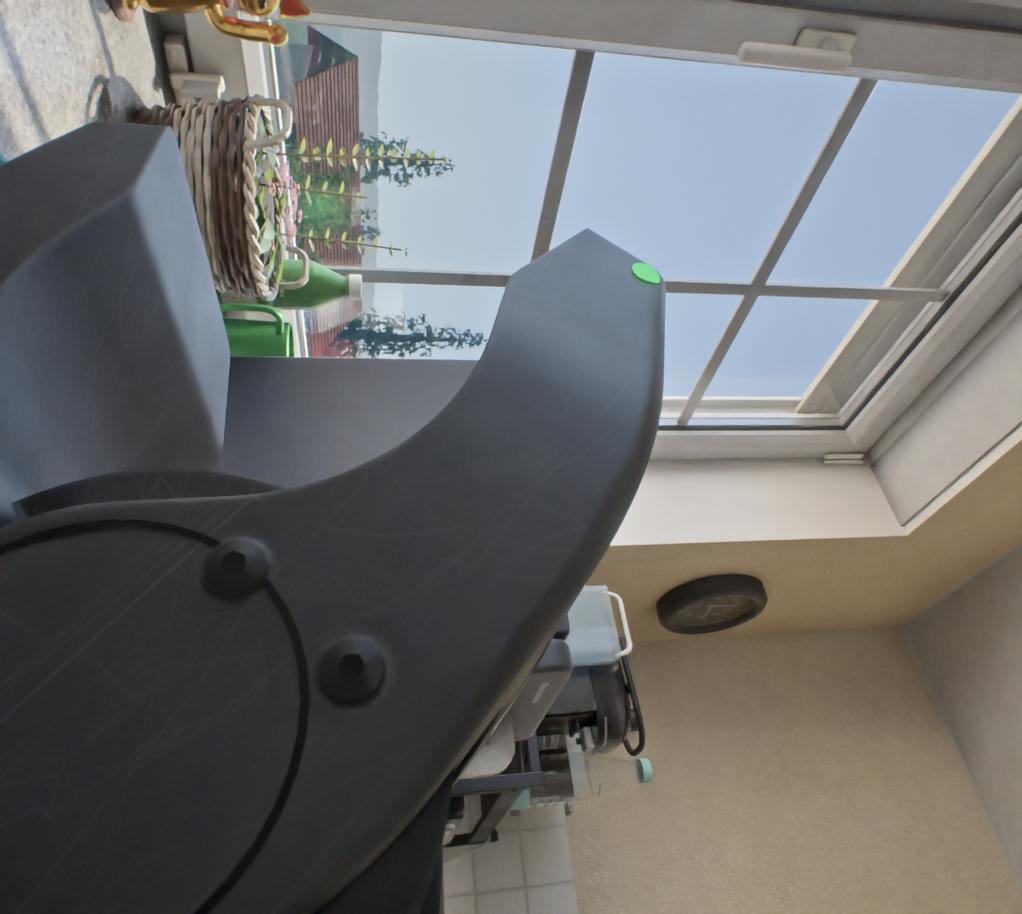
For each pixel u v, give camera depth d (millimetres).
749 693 1779
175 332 124
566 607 73
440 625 68
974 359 1305
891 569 1625
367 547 71
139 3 613
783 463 1552
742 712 1747
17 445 88
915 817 1656
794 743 1720
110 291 104
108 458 115
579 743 1232
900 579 1681
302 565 69
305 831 57
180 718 60
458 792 1022
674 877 1510
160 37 742
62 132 508
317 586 68
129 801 56
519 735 754
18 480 88
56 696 60
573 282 107
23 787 56
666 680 1768
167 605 65
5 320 84
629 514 1413
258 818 57
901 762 1730
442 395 759
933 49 841
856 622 1894
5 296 84
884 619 1901
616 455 84
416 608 69
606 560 1425
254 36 652
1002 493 1379
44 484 95
